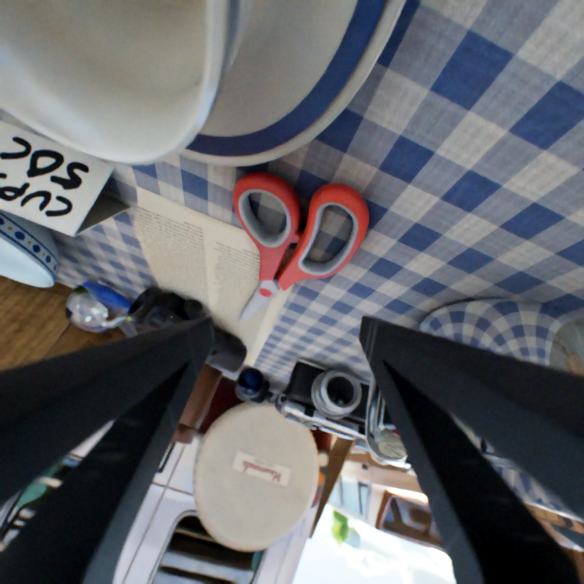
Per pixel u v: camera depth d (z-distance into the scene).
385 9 0.068
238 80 0.098
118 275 0.306
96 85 0.079
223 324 0.342
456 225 0.129
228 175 0.143
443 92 0.089
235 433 1.483
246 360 0.462
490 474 0.054
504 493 0.051
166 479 1.512
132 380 0.051
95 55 0.081
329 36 0.078
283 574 1.520
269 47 0.088
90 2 0.078
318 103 0.090
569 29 0.071
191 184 0.156
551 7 0.069
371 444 0.193
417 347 0.058
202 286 0.266
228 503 1.339
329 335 0.278
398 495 2.893
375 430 0.206
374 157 0.113
